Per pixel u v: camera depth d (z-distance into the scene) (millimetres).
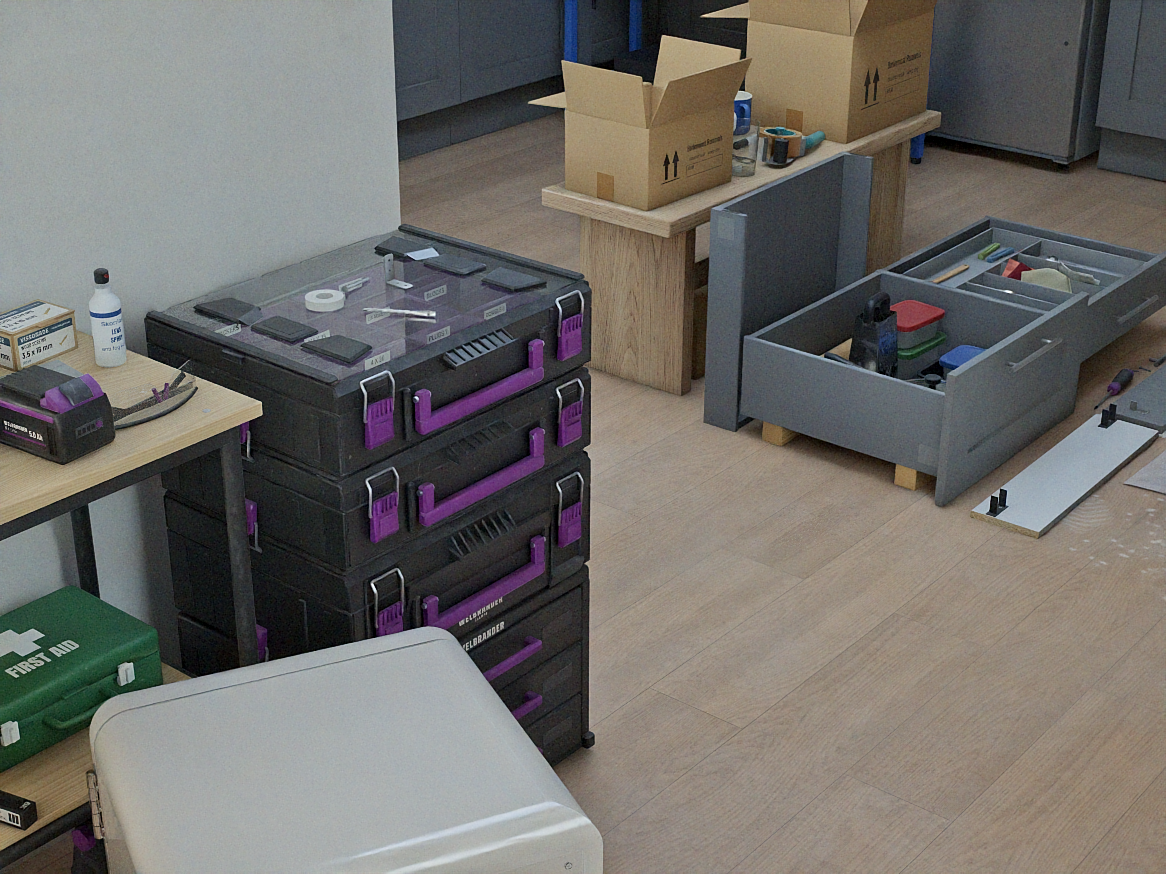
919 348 3996
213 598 2488
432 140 5868
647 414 3996
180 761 1909
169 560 2661
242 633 2255
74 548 2514
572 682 2741
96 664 2235
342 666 2080
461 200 5408
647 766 2794
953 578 3331
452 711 1996
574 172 3970
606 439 3878
